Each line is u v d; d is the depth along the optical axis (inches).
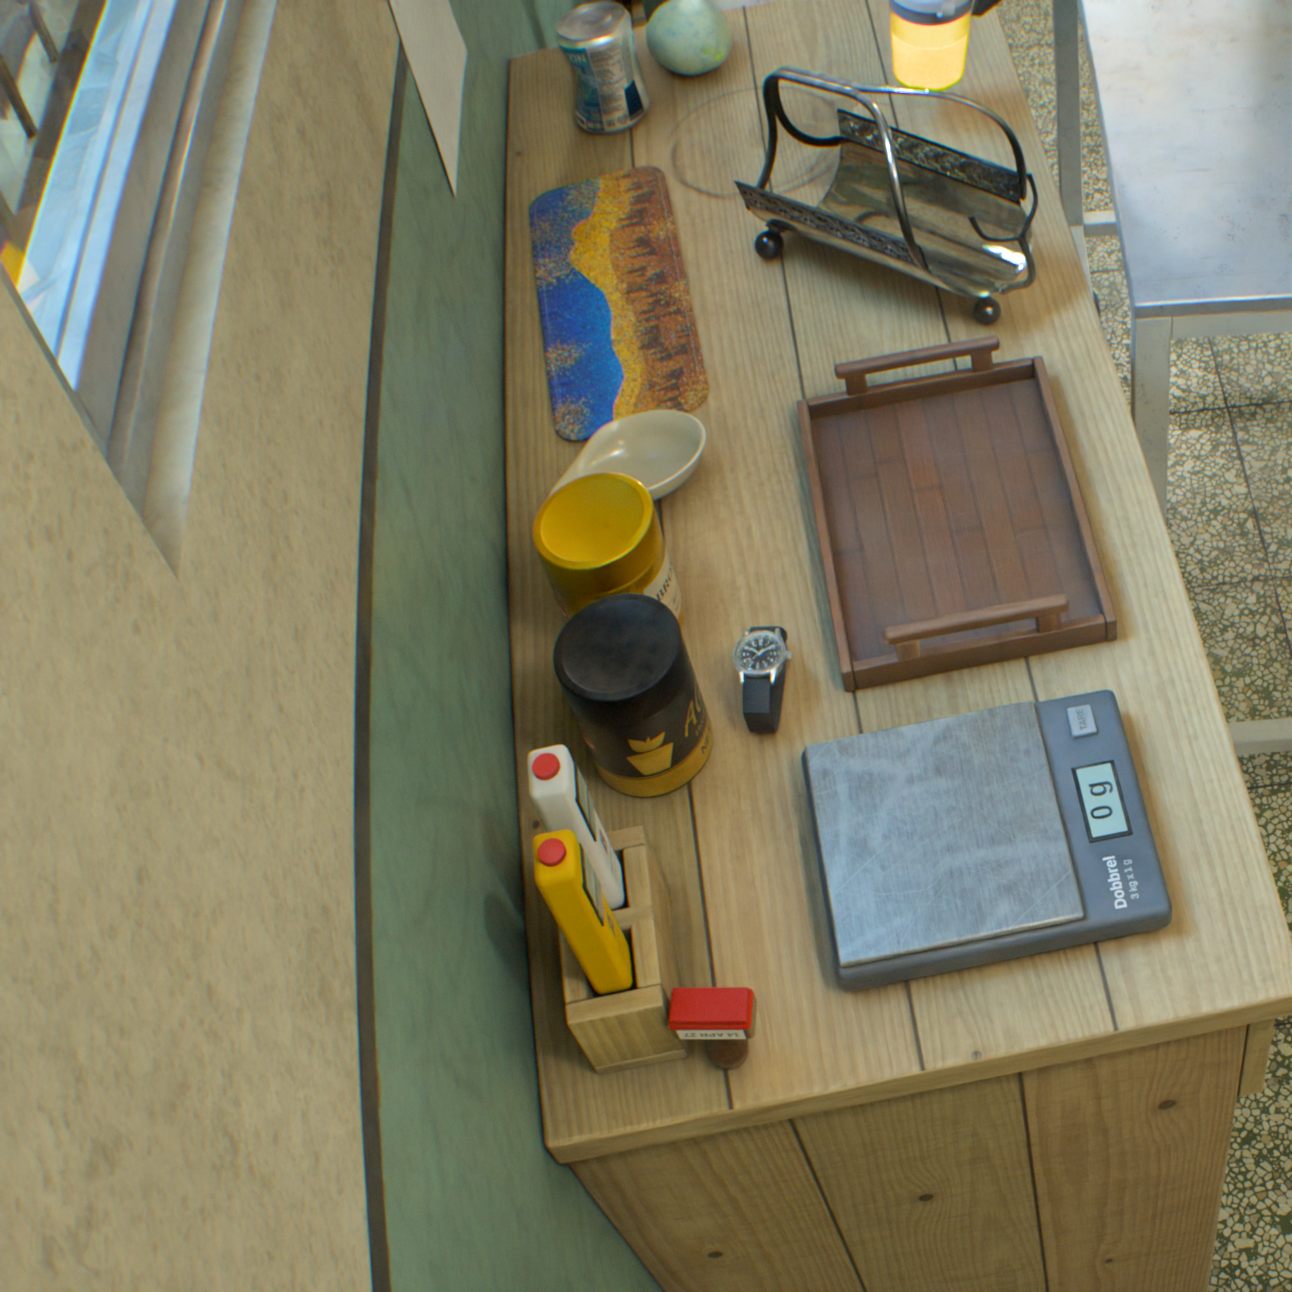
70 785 20.33
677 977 44.78
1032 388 53.54
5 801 18.44
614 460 52.54
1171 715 48.43
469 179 52.99
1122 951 45.33
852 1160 49.14
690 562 51.16
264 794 27.83
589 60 57.33
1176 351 98.12
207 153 29.90
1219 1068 48.99
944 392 53.44
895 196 49.45
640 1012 41.70
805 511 51.89
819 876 46.44
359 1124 29.81
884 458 52.39
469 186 52.87
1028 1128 49.77
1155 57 60.40
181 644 24.89
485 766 44.70
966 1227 55.69
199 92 29.69
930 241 55.23
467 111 53.76
